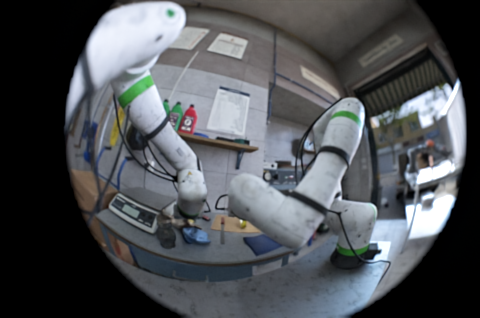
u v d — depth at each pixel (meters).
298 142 2.082
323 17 1.499
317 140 0.503
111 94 0.333
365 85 1.940
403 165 1.681
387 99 2.245
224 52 1.066
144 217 0.198
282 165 1.207
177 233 0.268
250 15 1.697
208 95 0.873
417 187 0.341
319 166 0.254
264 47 1.421
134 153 0.469
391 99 2.135
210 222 0.485
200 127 0.781
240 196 0.209
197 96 0.826
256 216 0.190
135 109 0.152
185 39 0.878
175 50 0.803
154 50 0.087
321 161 0.262
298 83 1.411
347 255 0.161
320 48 2.384
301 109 1.719
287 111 1.814
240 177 0.238
